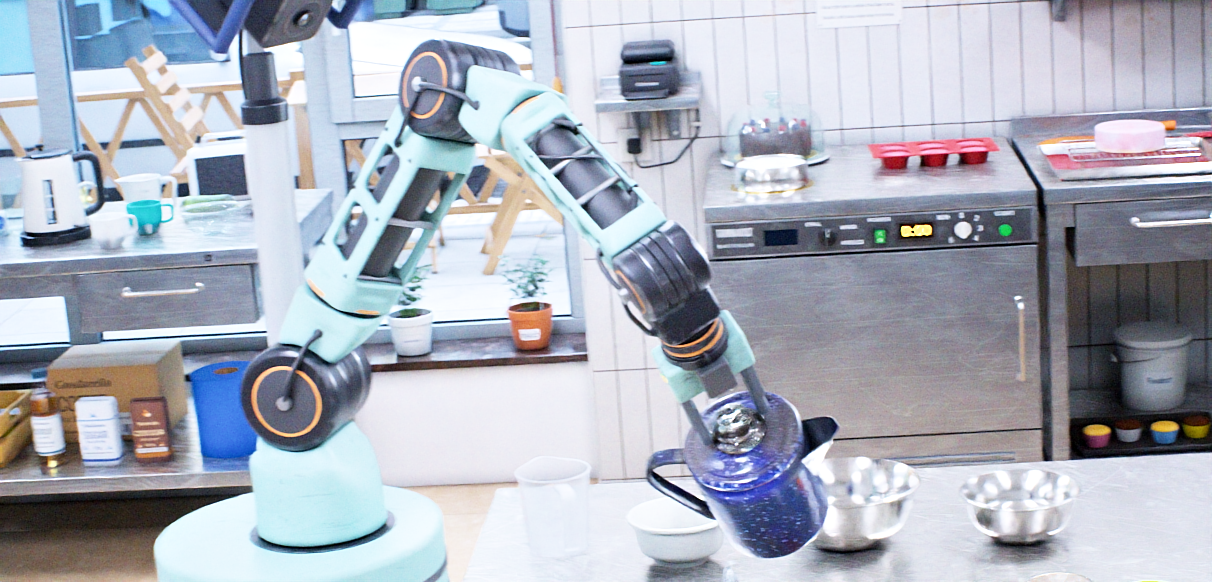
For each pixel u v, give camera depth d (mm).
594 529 3027
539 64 5847
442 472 5965
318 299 2431
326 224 5675
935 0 5453
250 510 2628
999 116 5518
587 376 5872
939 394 4989
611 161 2161
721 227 4919
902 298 4937
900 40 5484
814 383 5000
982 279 4915
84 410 5301
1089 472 3108
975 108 5517
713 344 2148
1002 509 2792
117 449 5330
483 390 5899
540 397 5894
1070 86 5488
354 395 2488
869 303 4944
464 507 5782
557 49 5857
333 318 2423
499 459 5946
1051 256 4898
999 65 5485
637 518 2899
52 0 5899
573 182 2171
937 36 5476
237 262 5088
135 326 5150
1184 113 5462
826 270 4931
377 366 5878
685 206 5625
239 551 2488
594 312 5711
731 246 4928
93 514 5926
